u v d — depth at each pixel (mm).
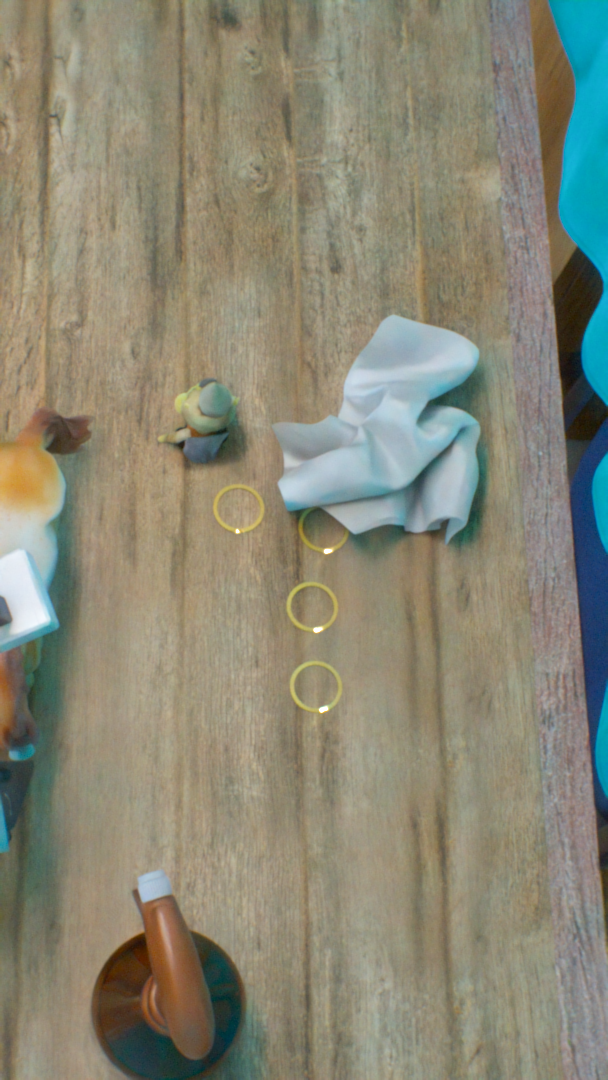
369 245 1079
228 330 1044
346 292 1065
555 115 1703
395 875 940
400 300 1068
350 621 989
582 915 949
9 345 1019
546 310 1083
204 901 920
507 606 1006
